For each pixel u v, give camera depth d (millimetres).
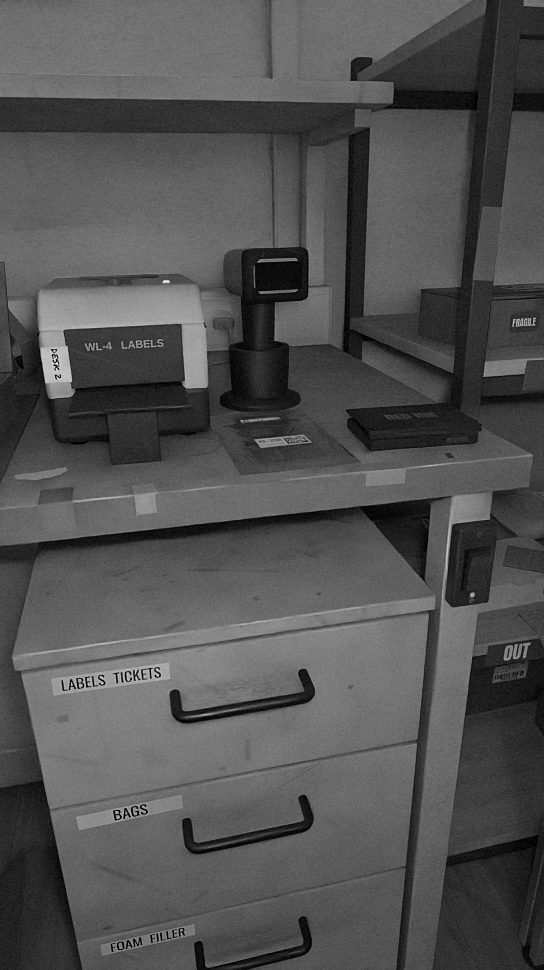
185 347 549
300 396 723
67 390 540
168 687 569
